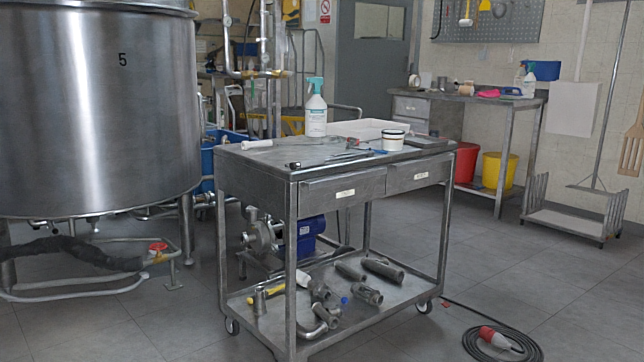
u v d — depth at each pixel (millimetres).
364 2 5473
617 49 3168
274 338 1785
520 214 3469
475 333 2108
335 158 1606
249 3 6400
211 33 6145
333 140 1974
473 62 4063
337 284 2203
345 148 1851
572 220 3408
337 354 1958
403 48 6089
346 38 5356
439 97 3736
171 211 2922
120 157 2121
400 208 3781
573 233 3195
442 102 3942
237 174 1728
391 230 3315
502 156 3450
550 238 3246
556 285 2592
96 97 2010
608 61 3283
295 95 5305
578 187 3459
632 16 3140
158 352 1949
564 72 3511
